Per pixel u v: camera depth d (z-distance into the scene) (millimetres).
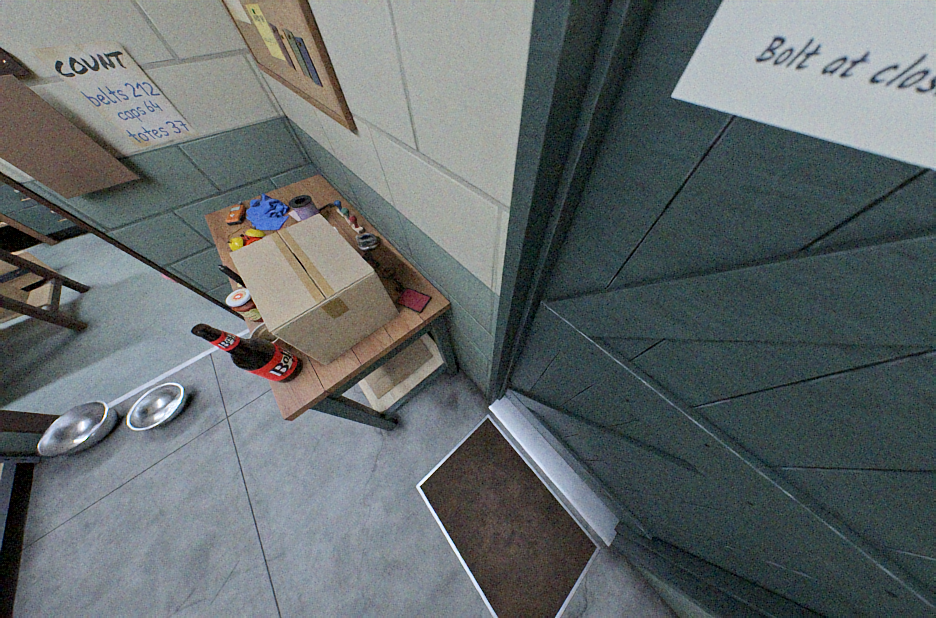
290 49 589
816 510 341
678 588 733
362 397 1499
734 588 609
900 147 158
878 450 258
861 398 245
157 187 1057
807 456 318
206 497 1228
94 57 797
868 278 188
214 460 1319
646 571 959
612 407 615
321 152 1059
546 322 584
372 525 1160
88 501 1224
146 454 1339
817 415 282
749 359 303
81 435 1385
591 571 1066
